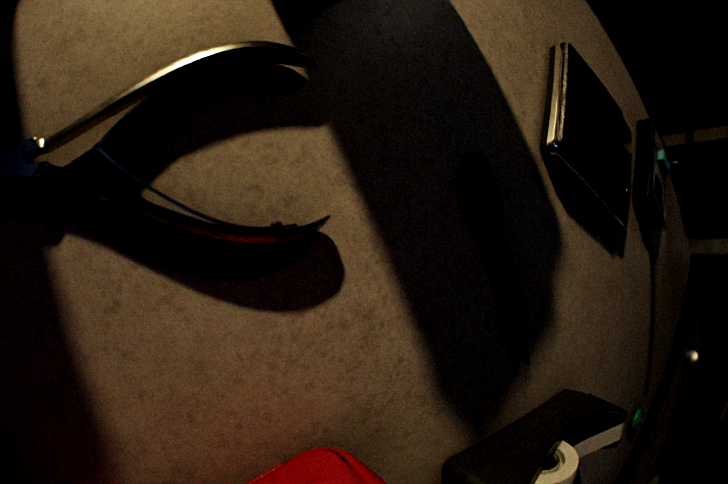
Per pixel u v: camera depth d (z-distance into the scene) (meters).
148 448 0.125
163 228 0.132
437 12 0.192
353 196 0.167
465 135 0.197
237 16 0.142
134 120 0.122
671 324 0.411
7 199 0.101
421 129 0.184
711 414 0.550
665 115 1.698
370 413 0.171
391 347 0.176
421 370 0.184
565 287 0.243
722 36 0.943
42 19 0.100
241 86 0.144
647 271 0.335
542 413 0.219
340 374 0.164
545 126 0.226
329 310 0.162
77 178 0.107
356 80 0.168
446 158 0.191
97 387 0.117
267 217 0.150
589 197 0.253
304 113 0.157
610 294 0.283
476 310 0.201
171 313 0.133
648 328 0.347
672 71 1.409
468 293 0.198
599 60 0.292
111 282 0.122
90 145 0.118
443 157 0.190
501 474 0.166
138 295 0.127
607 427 0.198
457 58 0.197
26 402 0.101
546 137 0.222
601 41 0.302
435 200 0.187
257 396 0.147
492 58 0.211
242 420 0.144
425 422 0.187
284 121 0.153
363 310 0.169
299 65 0.152
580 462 0.283
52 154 0.110
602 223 0.273
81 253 0.117
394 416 0.178
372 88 0.172
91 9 0.111
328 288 0.162
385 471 0.176
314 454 0.146
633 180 0.313
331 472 0.129
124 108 0.120
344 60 0.165
